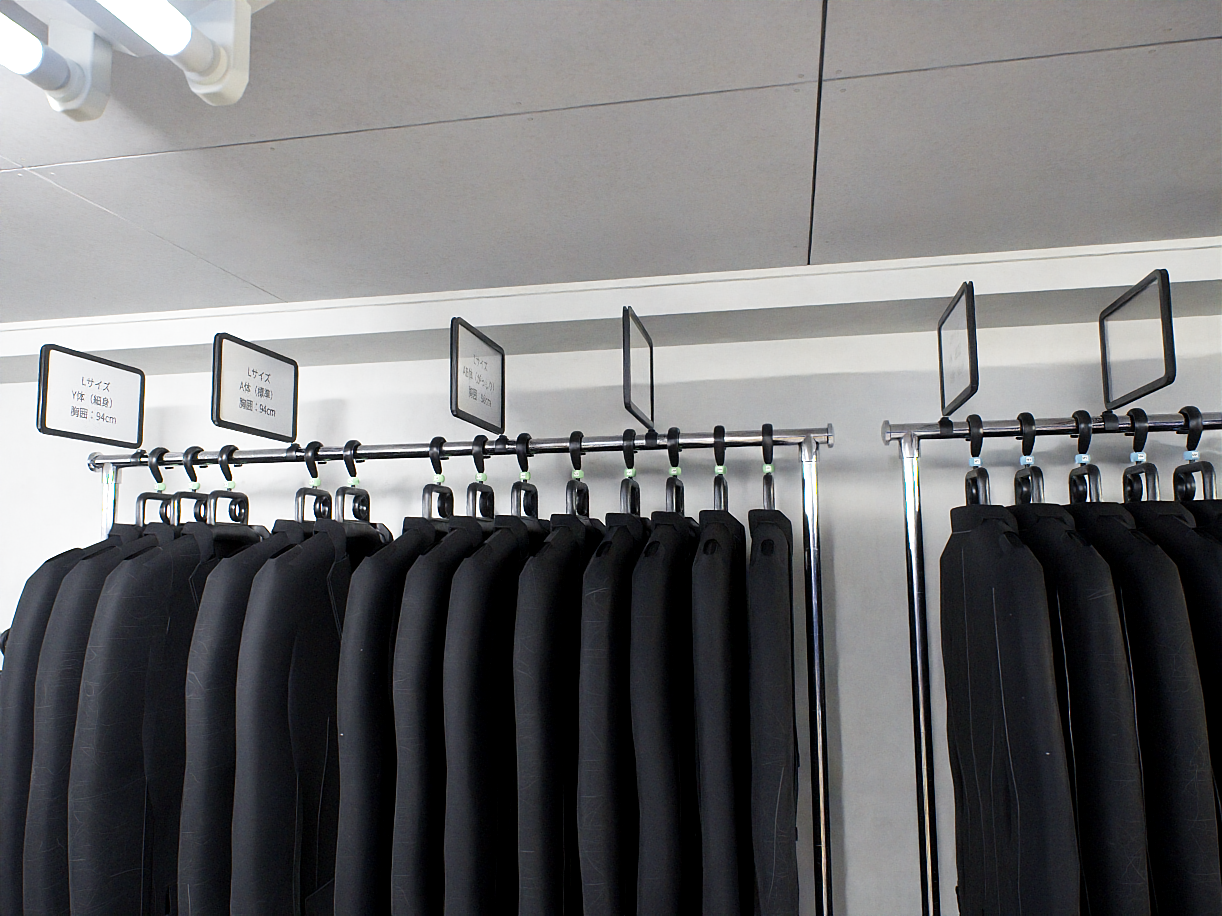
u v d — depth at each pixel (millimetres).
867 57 864
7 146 1028
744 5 781
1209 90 932
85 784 1223
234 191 1158
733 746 1147
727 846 1066
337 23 801
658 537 1261
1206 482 1227
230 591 1270
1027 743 1023
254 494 1886
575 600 1309
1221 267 1363
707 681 1097
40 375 1407
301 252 1386
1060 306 1500
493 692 1226
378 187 1150
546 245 1367
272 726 1231
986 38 835
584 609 1151
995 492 1606
